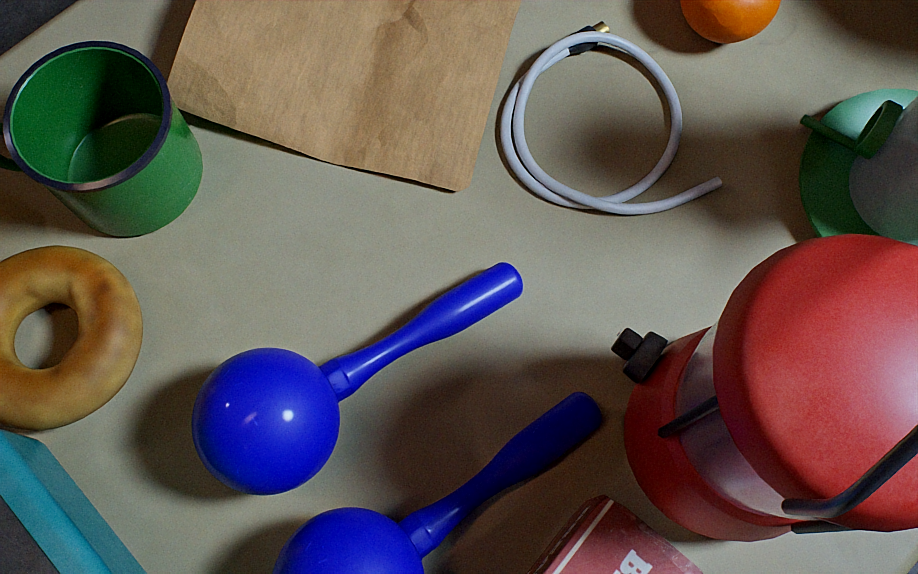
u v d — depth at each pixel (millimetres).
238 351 510
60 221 532
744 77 569
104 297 484
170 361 507
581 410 478
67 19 576
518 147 546
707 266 530
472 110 547
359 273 525
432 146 537
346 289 522
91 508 456
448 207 539
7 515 406
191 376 505
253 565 474
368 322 516
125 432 494
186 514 481
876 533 484
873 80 570
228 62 537
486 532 481
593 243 533
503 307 520
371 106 553
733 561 478
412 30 564
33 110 487
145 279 522
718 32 542
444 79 550
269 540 478
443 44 558
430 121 541
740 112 562
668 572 402
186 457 491
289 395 432
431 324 486
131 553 475
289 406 430
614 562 403
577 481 490
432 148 537
